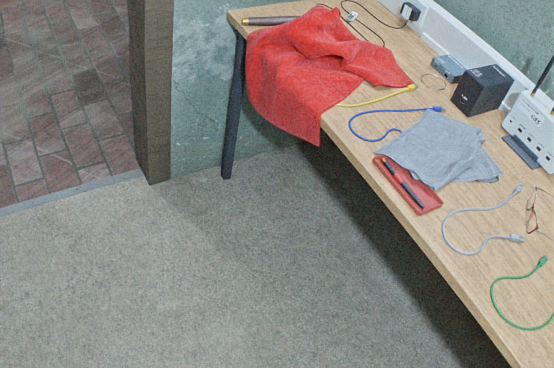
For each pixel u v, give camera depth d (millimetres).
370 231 1946
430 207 1059
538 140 1175
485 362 1633
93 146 2046
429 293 1795
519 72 1278
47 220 1784
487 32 1404
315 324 1664
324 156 2175
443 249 995
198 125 1826
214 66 1643
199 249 1797
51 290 1610
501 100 1300
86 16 2659
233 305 1673
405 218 1038
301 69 1297
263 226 1898
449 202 1080
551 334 889
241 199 1967
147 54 1474
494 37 1388
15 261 1657
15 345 1464
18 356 1442
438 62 1388
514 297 938
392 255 1886
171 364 1511
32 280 1622
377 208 2026
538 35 1249
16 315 1530
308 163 2136
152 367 1495
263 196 1990
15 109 2131
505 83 1236
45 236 1740
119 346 1523
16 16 2606
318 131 1223
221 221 1888
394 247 1911
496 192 1120
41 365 1438
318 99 1229
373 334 1664
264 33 1331
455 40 1402
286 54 1316
